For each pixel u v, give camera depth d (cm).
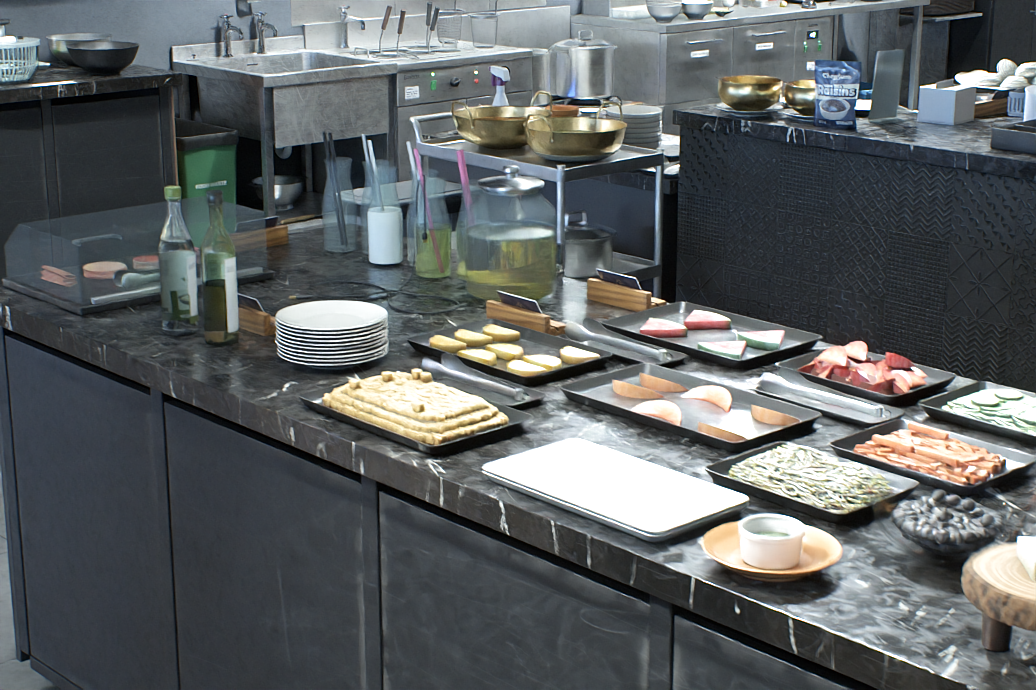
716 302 555.9
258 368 320.4
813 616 218.8
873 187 503.5
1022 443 280.7
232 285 332.4
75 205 700.5
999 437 283.5
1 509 503.4
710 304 557.9
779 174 528.0
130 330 345.0
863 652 211.7
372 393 291.6
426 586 279.8
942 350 496.7
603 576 327.5
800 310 531.5
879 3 1003.1
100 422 349.7
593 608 251.3
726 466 266.5
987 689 200.3
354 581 294.5
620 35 915.7
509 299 345.6
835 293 520.5
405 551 282.3
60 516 370.2
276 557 311.0
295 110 751.8
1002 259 476.8
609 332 333.8
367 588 291.5
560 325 341.7
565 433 285.5
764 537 228.6
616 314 356.1
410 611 284.3
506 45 913.5
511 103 833.3
